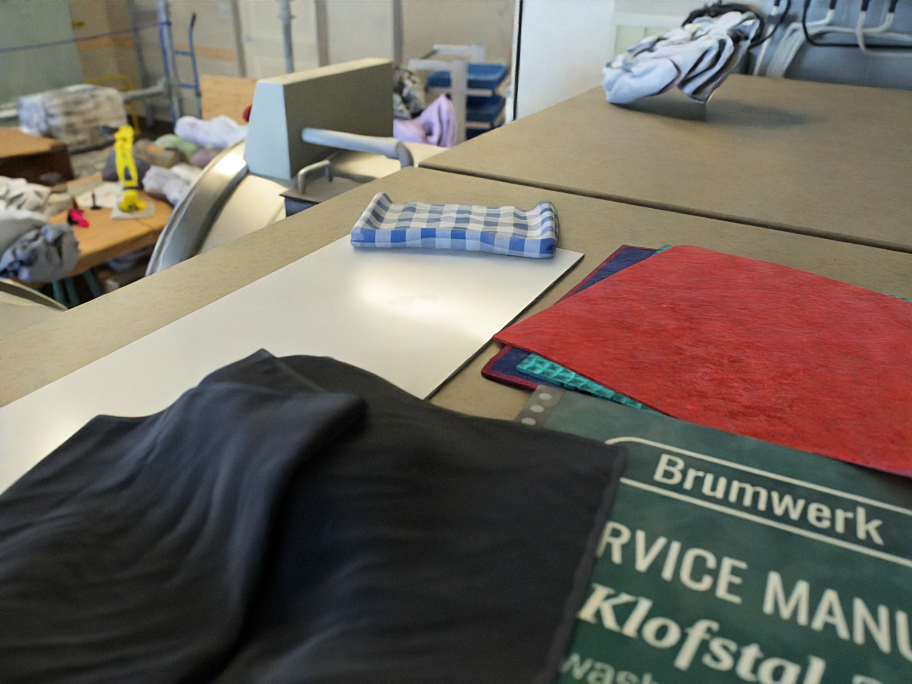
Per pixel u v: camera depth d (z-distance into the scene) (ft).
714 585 0.873
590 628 0.815
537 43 6.631
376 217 2.067
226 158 4.452
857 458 1.163
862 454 1.176
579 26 6.394
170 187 10.158
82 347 1.483
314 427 0.993
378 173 4.202
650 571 0.890
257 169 4.378
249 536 0.908
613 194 2.448
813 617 0.834
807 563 0.907
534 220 2.084
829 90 4.274
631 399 1.316
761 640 0.805
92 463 1.141
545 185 2.543
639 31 5.987
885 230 2.190
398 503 0.955
